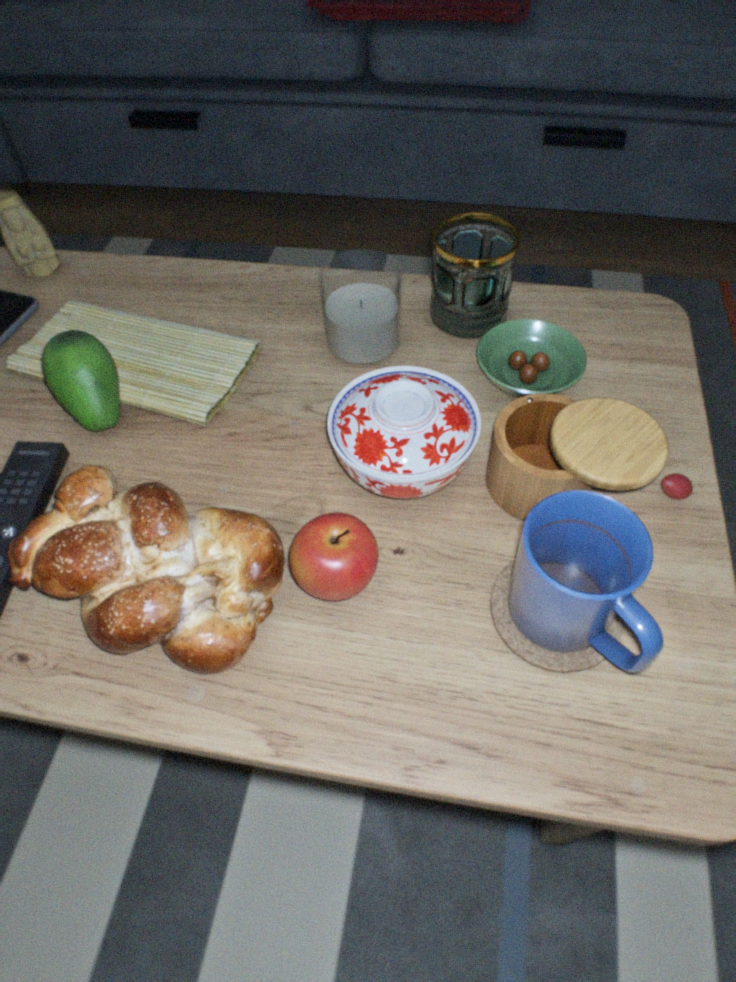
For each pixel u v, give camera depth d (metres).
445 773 0.427
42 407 0.644
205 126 1.422
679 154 1.289
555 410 0.542
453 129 1.334
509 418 0.530
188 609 0.454
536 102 1.271
